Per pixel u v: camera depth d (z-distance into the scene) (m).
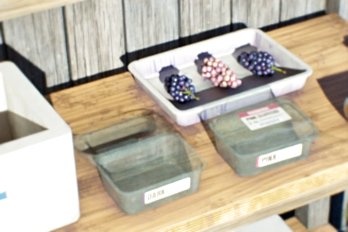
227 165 1.880
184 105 2.064
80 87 2.147
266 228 2.323
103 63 2.249
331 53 2.247
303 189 1.849
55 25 2.136
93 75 2.253
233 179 1.841
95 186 1.834
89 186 1.835
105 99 2.101
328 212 2.847
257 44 2.262
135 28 2.245
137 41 2.266
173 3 2.262
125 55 2.291
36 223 1.695
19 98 1.764
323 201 2.650
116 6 2.187
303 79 2.095
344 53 2.245
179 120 1.989
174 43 2.323
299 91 2.107
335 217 2.874
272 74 2.149
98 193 1.815
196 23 2.324
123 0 2.199
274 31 2.347
